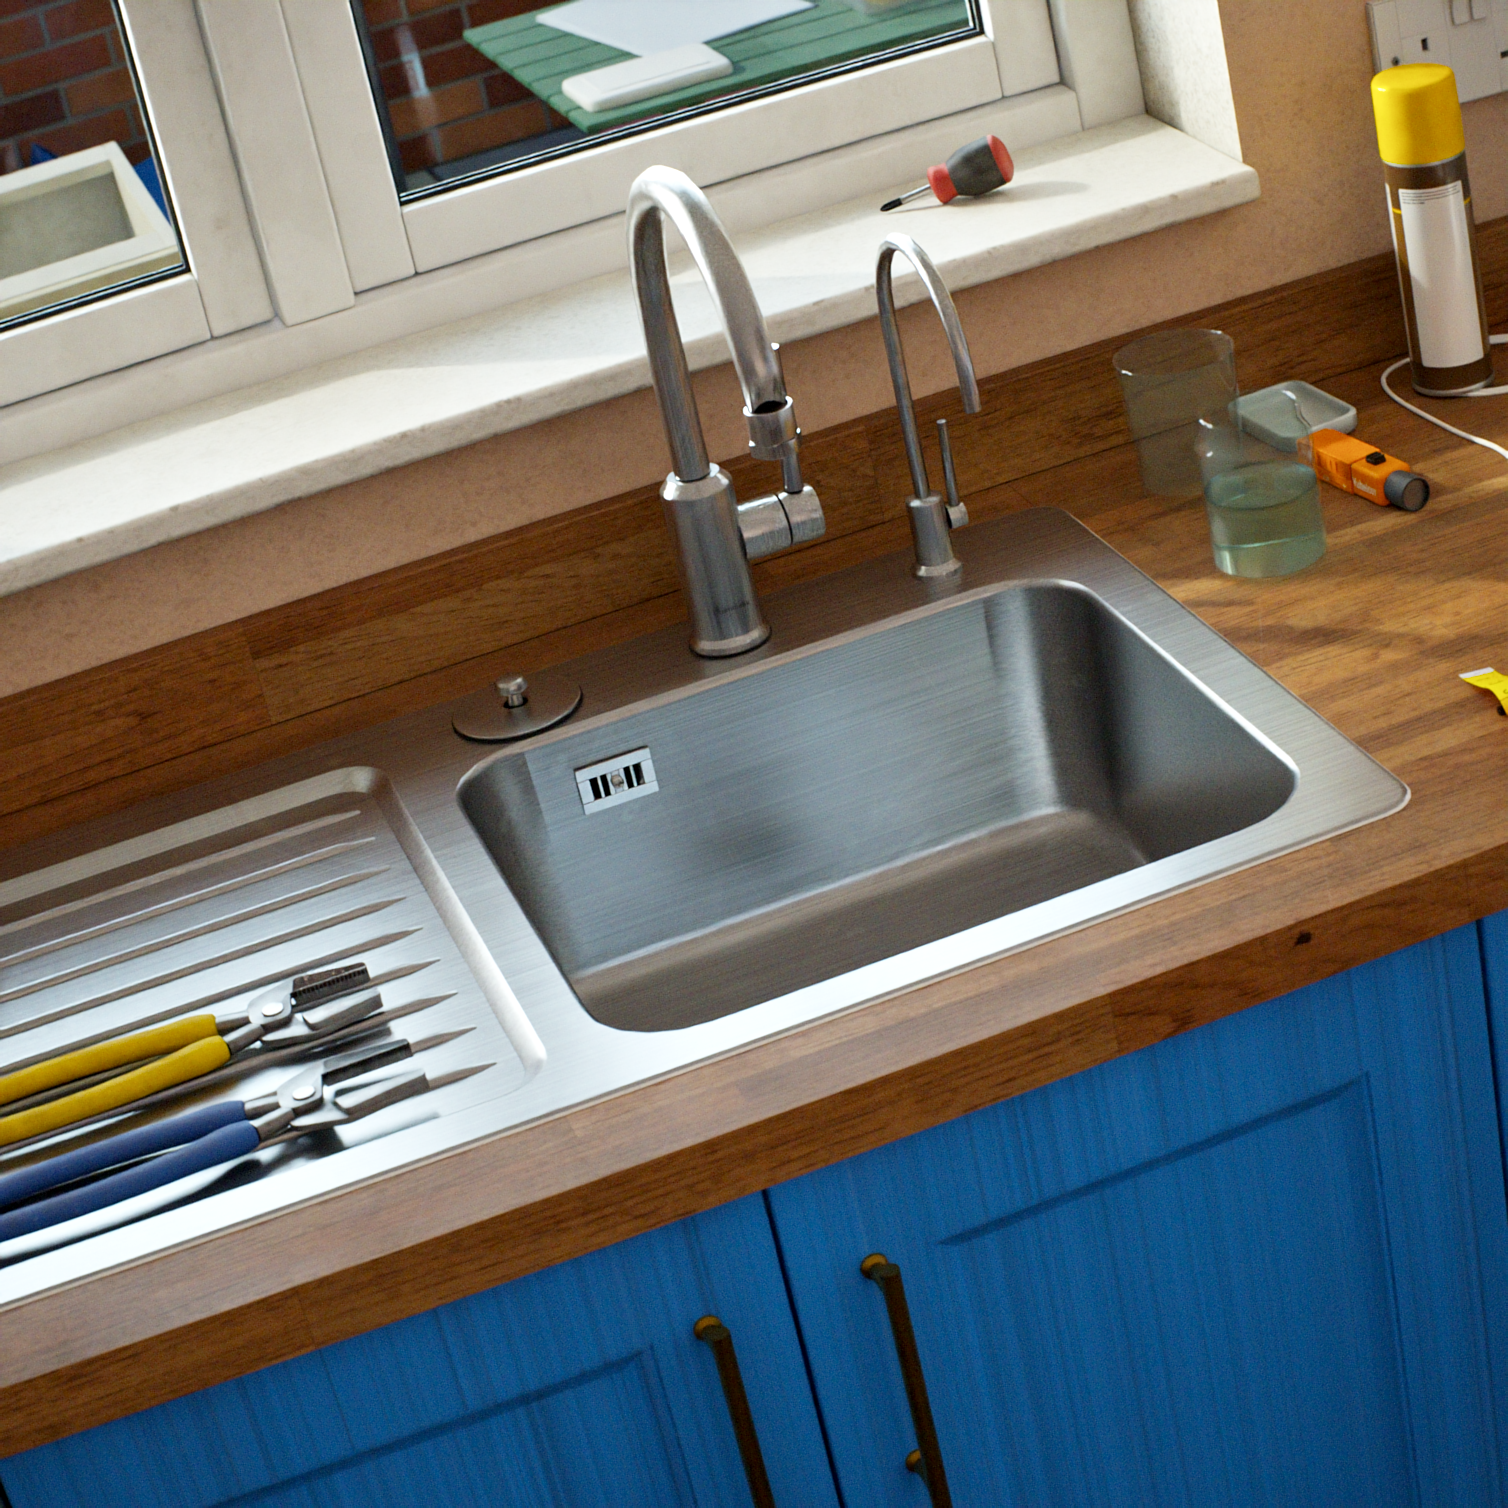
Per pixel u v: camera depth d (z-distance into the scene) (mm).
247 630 2099
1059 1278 1743
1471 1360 1851
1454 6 2220
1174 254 2235
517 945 1812
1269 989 1688
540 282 2258
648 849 2079
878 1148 1664
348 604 2115
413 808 1981
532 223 2262
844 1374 1710
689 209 1827
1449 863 1697
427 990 1806
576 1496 1695
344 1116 1681
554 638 2161
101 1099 1742
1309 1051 1730
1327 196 2257
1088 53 2325
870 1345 1708
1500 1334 1851
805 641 2076
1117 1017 1664
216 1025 1788
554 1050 1708
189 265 2210
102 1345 1554
